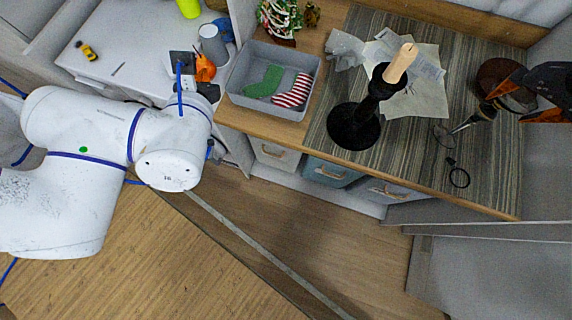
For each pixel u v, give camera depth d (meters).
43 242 0.276
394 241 1.413
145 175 0.348
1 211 0.248
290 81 0.703
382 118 0.675
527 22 0.708
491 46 0.763
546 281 0.685
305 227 1.427
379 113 0.680
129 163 0.377
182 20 0.812
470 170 0.634
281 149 1.043
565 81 0.327
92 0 0.817
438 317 1.298
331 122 0.662
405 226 1.408
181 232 0.647
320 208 1.463
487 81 0.719
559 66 0.340
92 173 0.316
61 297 0.594
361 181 1.130
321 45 0.750
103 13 0.814
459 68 0.734
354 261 1.375
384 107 0.685
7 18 0.656
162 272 0.616
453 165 0.637
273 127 0.661
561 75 0.333
